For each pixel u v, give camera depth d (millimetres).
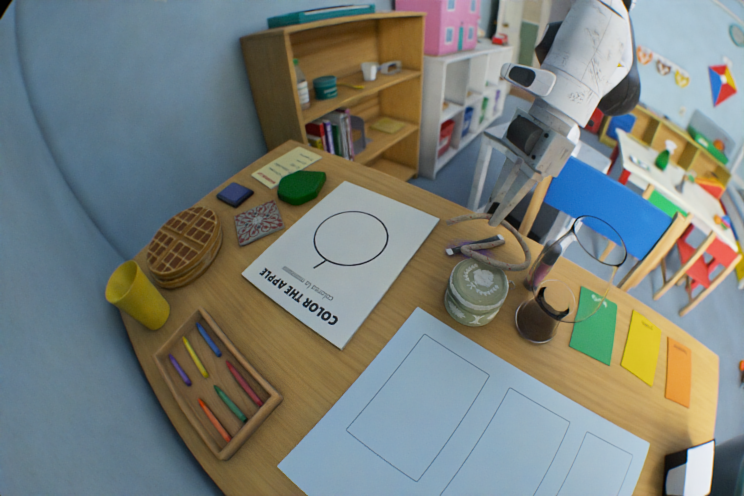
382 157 1813
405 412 297
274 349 347
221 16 587
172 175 769
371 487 240
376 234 468
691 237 1484
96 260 427
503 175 378
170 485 168
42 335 120
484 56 1577
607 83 268
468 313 347
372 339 359
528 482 231
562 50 230
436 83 1282
